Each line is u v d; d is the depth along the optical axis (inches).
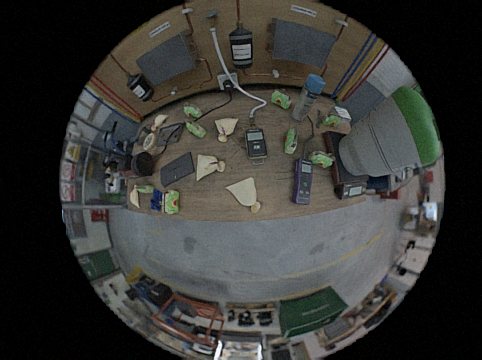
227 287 42.29
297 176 14.50
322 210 15.12
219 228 47.33
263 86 18.49
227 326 33.27
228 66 11.39
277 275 43.38
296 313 25.72
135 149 17.29
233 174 16.01
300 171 14.35
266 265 44.47
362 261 40.62
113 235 43.73
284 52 7.15
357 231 44.91
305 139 16.64
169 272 42.65
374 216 45.40
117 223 46.14
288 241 46.07
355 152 10.06
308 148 16.43
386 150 5.22
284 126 16.97
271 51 7.67
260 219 15.15
